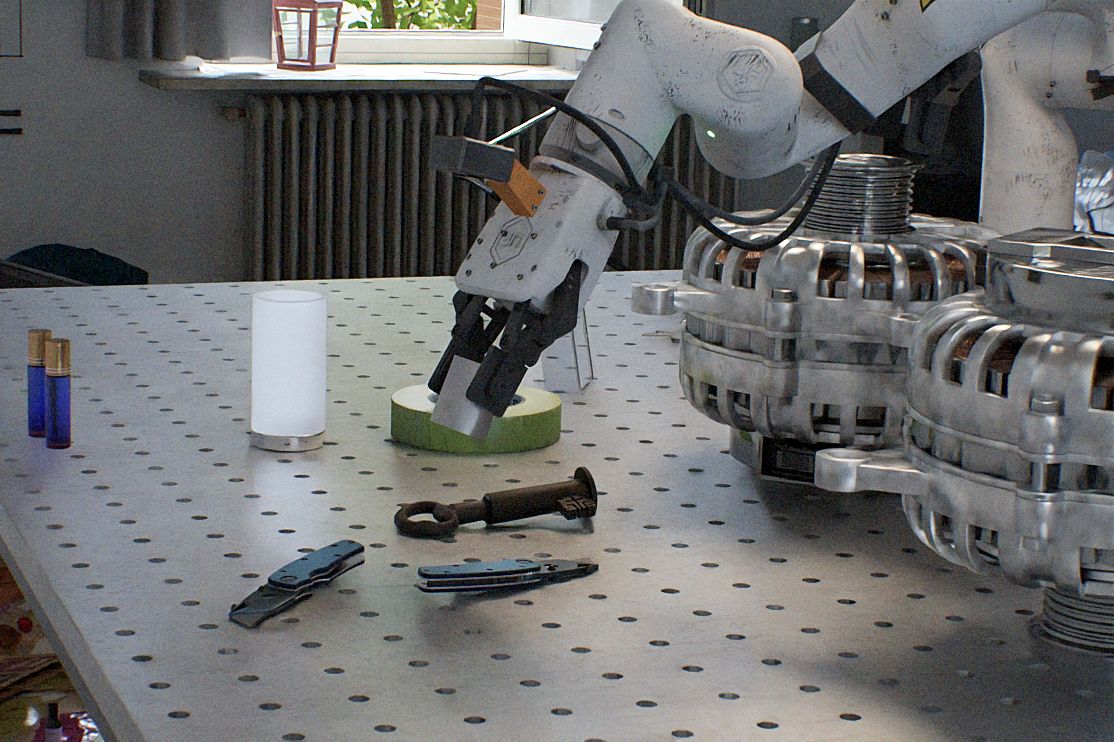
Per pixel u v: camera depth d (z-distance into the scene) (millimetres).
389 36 7376
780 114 1675
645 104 1698
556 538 1747
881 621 1574
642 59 1701
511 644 1503
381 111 6936
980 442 1449
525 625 1542
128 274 6670
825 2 7536
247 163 6959
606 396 2232
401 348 2427
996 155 2491
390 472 1924
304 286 2770
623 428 2110
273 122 6845
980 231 1945
